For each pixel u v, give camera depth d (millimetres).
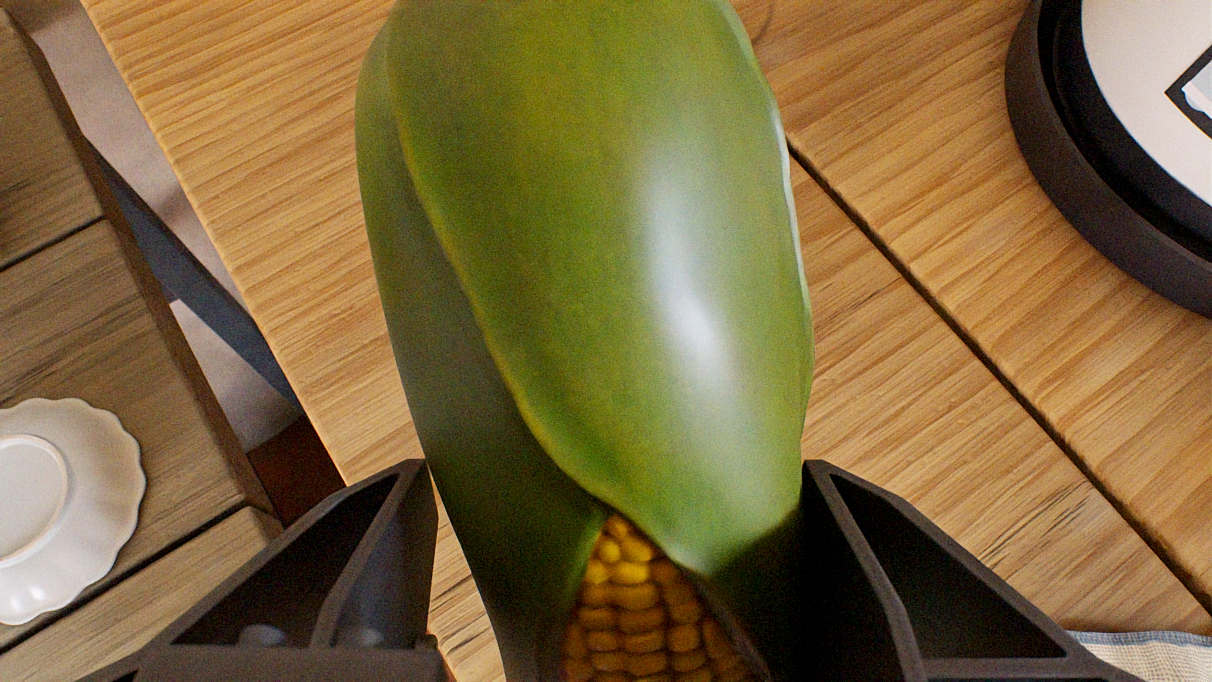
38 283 377
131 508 332
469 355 93
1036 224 276
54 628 316
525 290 87
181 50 304
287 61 302
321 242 272
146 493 338
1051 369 255
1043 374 254
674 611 101
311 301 263
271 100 295
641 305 88
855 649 95
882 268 269
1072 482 241
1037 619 94
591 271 86
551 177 85
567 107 85
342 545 114
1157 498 239
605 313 87
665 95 89
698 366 91
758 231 98
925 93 298
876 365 255
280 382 878
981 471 242
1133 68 243
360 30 309
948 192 281
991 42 308
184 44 306
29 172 402
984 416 249
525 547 99
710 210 92
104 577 325
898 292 266
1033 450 245
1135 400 251
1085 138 272
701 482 95
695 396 92
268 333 259
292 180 281
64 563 316
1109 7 253
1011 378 255
